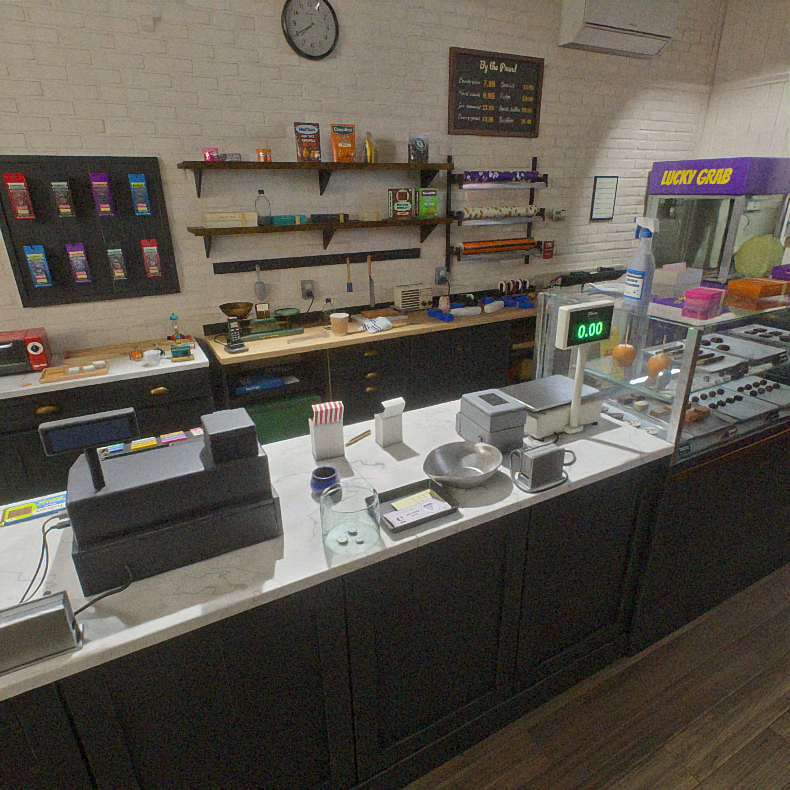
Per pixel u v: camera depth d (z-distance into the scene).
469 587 1.422
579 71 3.485
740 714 1.753
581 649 1.808
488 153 3.385
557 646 1.750
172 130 2.515
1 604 1.022
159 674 1.039
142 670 1.002
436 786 1.554
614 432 1.698
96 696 0.973
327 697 1.273
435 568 1.330
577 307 1.494
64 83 2.272
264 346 2.674
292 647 1.185
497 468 1.379
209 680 1.103
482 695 1.611
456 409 1.888
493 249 3.484
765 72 3.812
